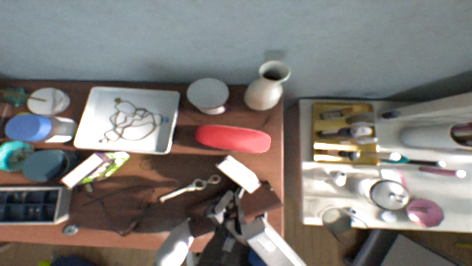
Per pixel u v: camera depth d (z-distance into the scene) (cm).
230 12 17.9
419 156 42.5
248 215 27.1
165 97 36.7
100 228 32.1
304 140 44.1
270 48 24.3
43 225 32.5
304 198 41.3
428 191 40.8
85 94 37.9
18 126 29.1
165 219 32.1
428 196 40.5
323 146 43.3
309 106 46.0
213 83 29.1
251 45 23.8
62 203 31.7
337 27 19.6
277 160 33.7
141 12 18.3
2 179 34.5
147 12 18.3
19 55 28.9
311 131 44.6
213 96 28.6
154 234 31.6
